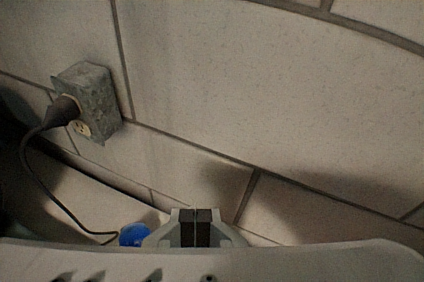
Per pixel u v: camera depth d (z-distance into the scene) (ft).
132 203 1.759
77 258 0.276
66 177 1.859
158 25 0.725
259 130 0.861
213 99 0.847
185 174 1.307
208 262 0.283
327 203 0.997
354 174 0.818
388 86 0.566
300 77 0.659
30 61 1.168
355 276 0.253
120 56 0.907
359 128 0.687
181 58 0.780
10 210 1.608
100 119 0.992
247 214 1.348
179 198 1.561
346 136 0.726
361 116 0.658
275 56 0.647
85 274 0.252
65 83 0.847
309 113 0.727
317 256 0.291
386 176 0.761
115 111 1.074
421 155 0.648
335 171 0.846
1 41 1.154
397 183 0.760
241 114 0.843
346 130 0.712
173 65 0.813
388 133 0.654
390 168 0.733
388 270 0.256
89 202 1.731
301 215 1.138
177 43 0.745
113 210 1.707
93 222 1.629
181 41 0.734
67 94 0.889
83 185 1.825
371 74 0.567
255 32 0.623
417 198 0.762
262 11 0.577
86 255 0.283
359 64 0.564
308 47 0.592
